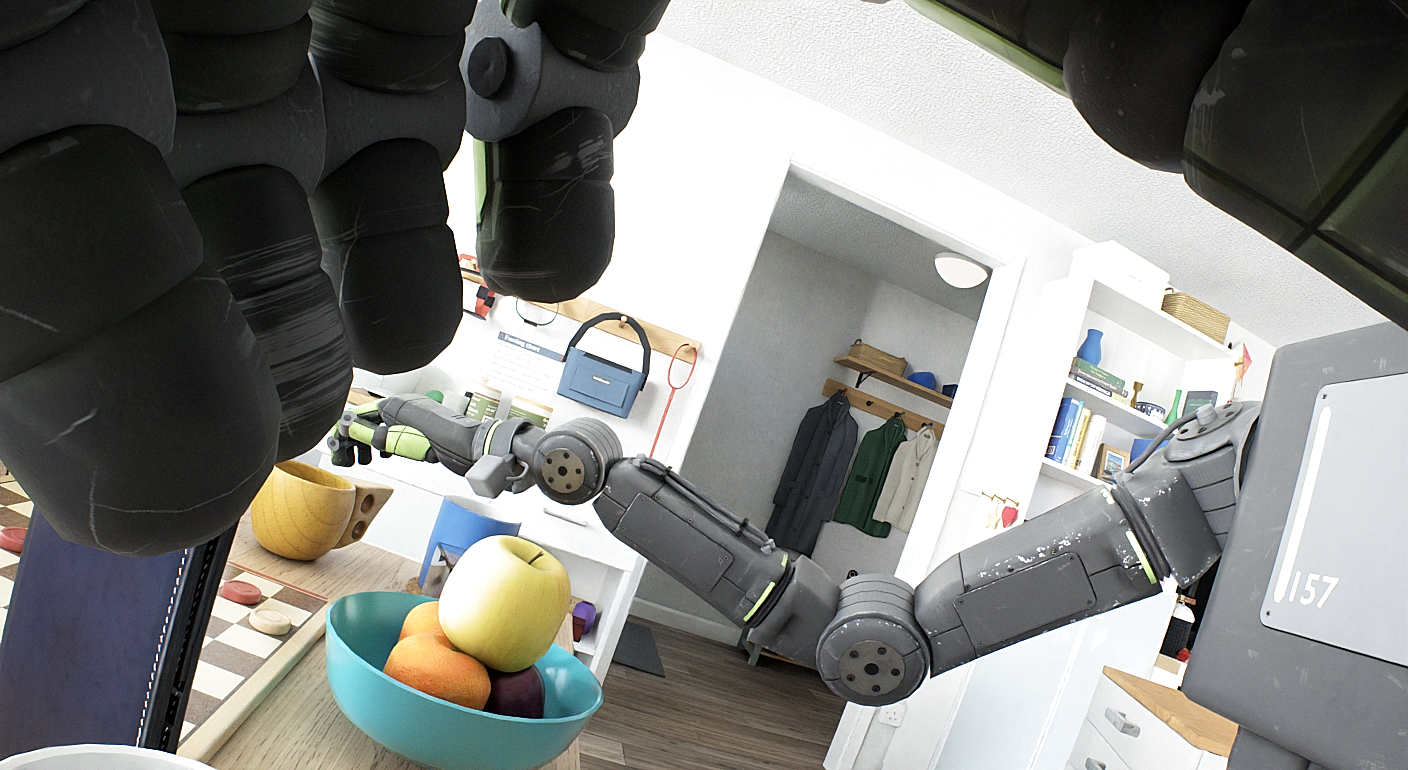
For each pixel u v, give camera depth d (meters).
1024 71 0.065
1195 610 2.666
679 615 4.075
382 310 0.059
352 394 1.886
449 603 0.412
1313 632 0.319
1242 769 0.374
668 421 2.477
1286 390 0.404
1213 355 2.679
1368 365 0.339
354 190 0.056
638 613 4.033
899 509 4.226
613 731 2.351
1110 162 2.213
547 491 0.612
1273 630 0.350
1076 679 2.433
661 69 2.482
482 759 0.365
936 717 2.414
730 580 0.602
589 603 2.176
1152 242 2.598
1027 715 2.395
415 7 0.051
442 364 2.342
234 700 0.354
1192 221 2.330
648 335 2.449
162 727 0.212
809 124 2.579
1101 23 0.051
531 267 0.071
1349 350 0.357
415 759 0.361
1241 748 0.382
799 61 2.358
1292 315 2.635
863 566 4.295
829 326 4.267
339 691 0.372
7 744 0.216
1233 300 2.750
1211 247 2.437
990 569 0.544
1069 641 2.426
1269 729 0.326
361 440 0.624
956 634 0.560
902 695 0.572
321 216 0.057
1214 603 0.409
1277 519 0.378
